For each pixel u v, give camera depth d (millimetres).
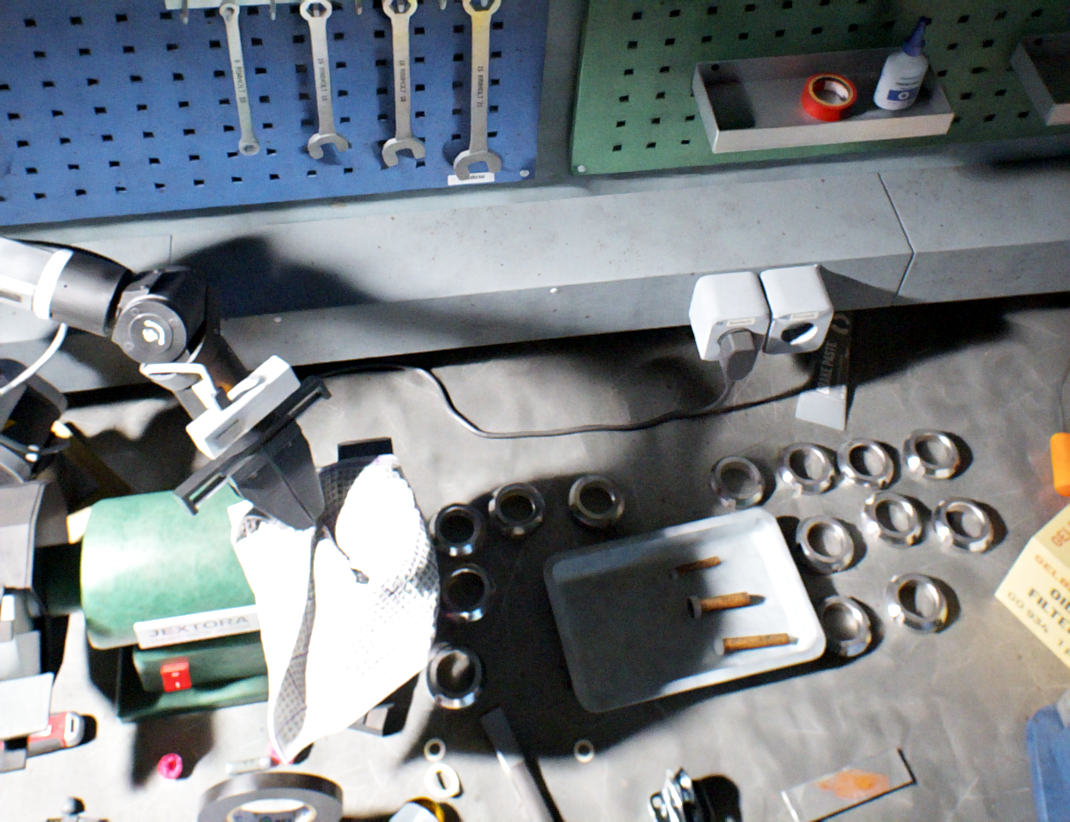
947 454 1564
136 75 1322
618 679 1380
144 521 1241
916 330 1680
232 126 1391
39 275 1146
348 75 1334
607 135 1458
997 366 1652
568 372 1612
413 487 1505
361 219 1519
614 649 1399
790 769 1337
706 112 1373
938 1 1387
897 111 1408
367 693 1170
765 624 1425
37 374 1372
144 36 1260
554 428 1562
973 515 1516
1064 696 1344
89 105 1313
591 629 1411
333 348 1494
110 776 1305
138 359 1143
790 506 1515
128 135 1349
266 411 1138
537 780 1317
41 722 1198
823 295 1493
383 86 1352
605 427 1559
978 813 1325
